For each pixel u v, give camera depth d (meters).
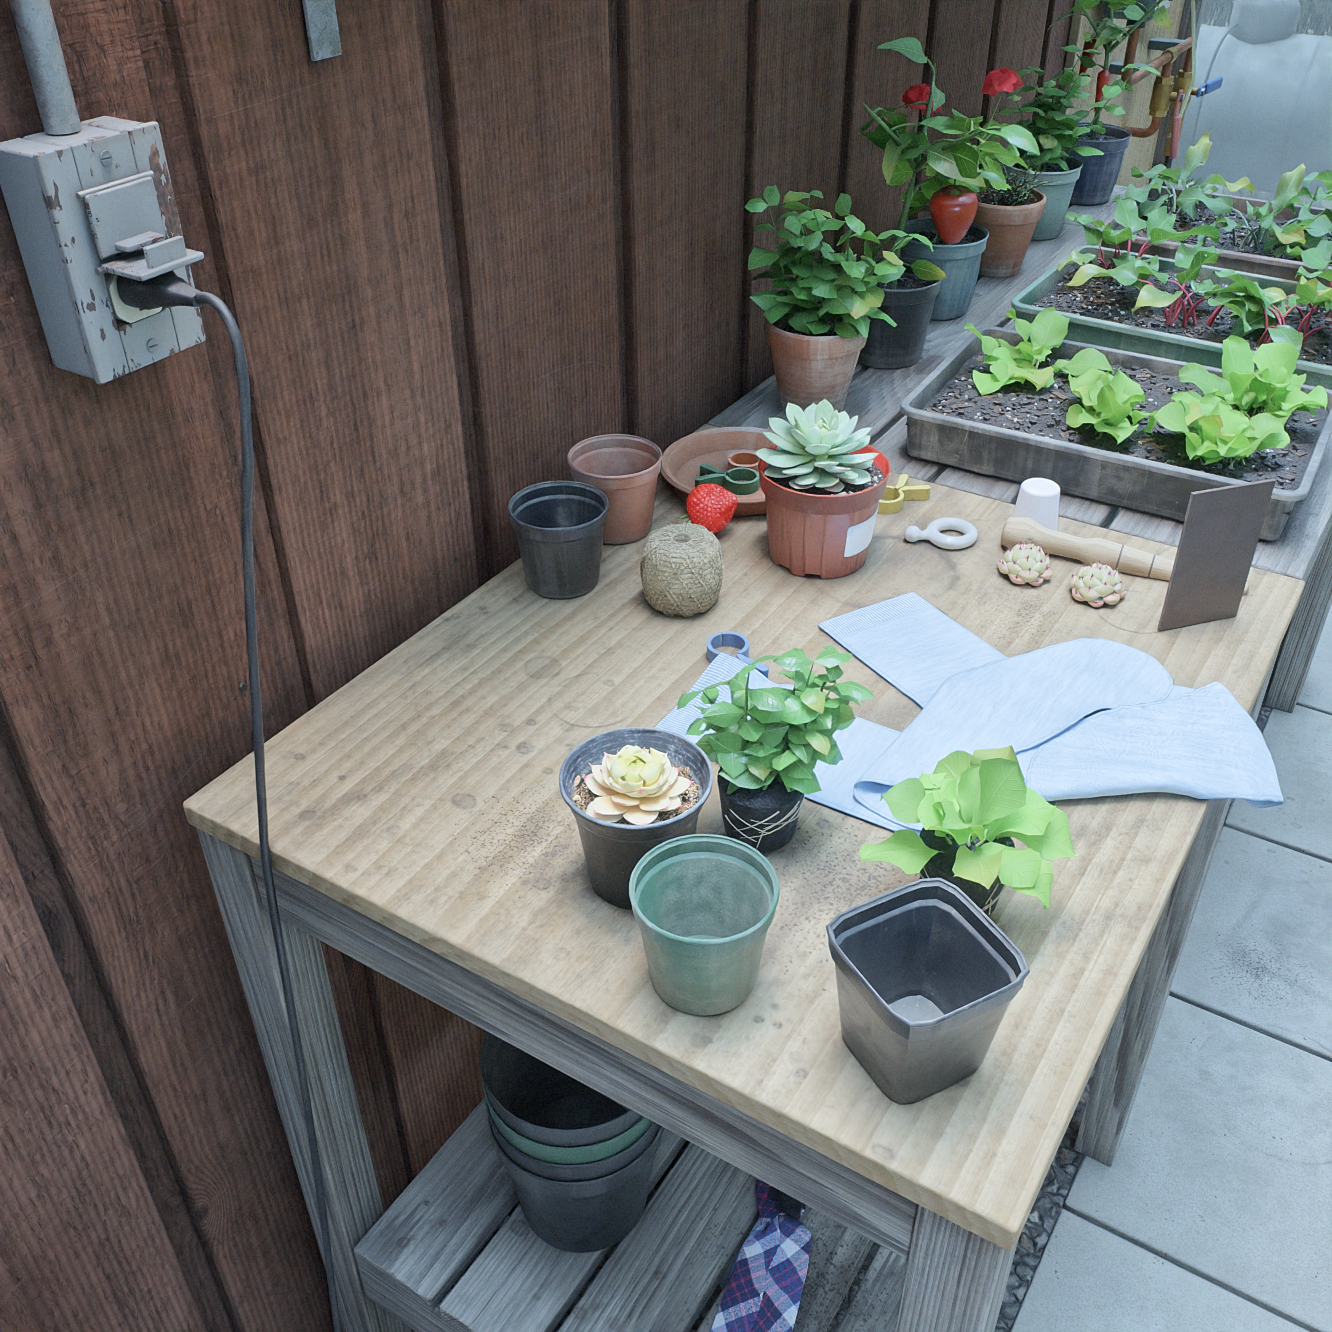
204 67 0.752
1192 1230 1.469
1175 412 1.142
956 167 1.304
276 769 0.897
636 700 0.956
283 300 0.854
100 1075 0.928
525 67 0.983
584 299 1.140
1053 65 1.997
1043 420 1.224
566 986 0.741
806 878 0.808
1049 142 1.715
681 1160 1.213
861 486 1.067
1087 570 1.052
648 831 0.734
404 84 0.886
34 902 0.845
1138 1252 1.449
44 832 0.830
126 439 0.784
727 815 0.815
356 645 1.023
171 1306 1.079
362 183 0.881
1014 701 0.942
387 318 0.941
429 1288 1.116
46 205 0.656
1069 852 0.750
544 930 0.775
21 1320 0.935
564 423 1.172
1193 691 0.930
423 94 0.903
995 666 0.977
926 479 1.235
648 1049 0.713
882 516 1.173
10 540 0.739
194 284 0.804
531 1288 1.115
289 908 0.883
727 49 1.212
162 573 0.839
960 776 0.780
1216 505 0.964
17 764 0.798
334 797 0.873
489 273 1.021
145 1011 0.948
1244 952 1.799
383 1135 1.306
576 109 1.050
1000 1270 0.663
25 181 0.656
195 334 0.751
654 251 1.211
